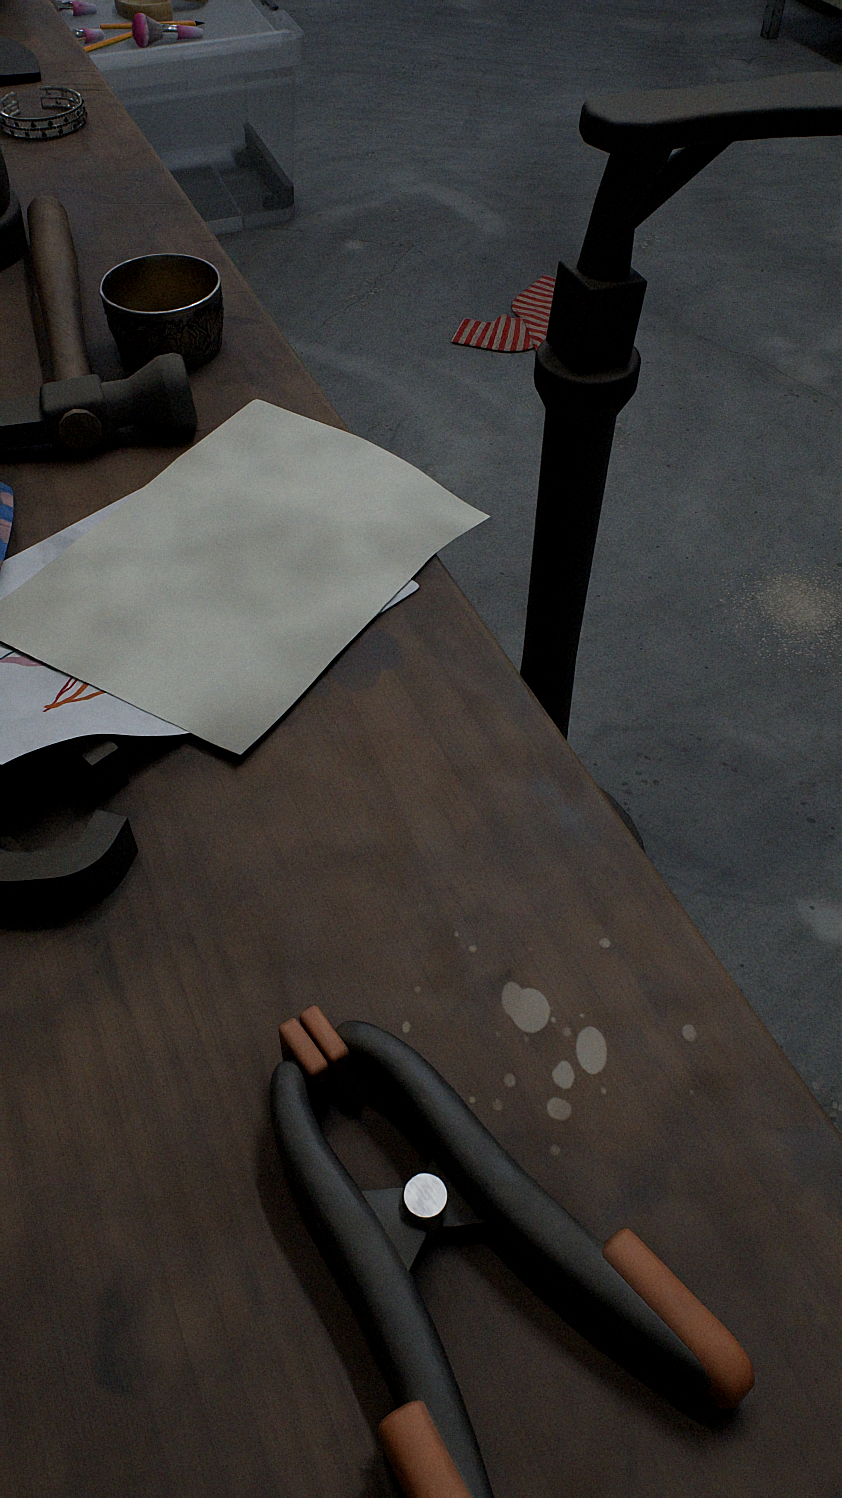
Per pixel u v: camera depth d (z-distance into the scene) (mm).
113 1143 354
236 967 394
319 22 2766
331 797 442
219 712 467
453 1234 336
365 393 1731
